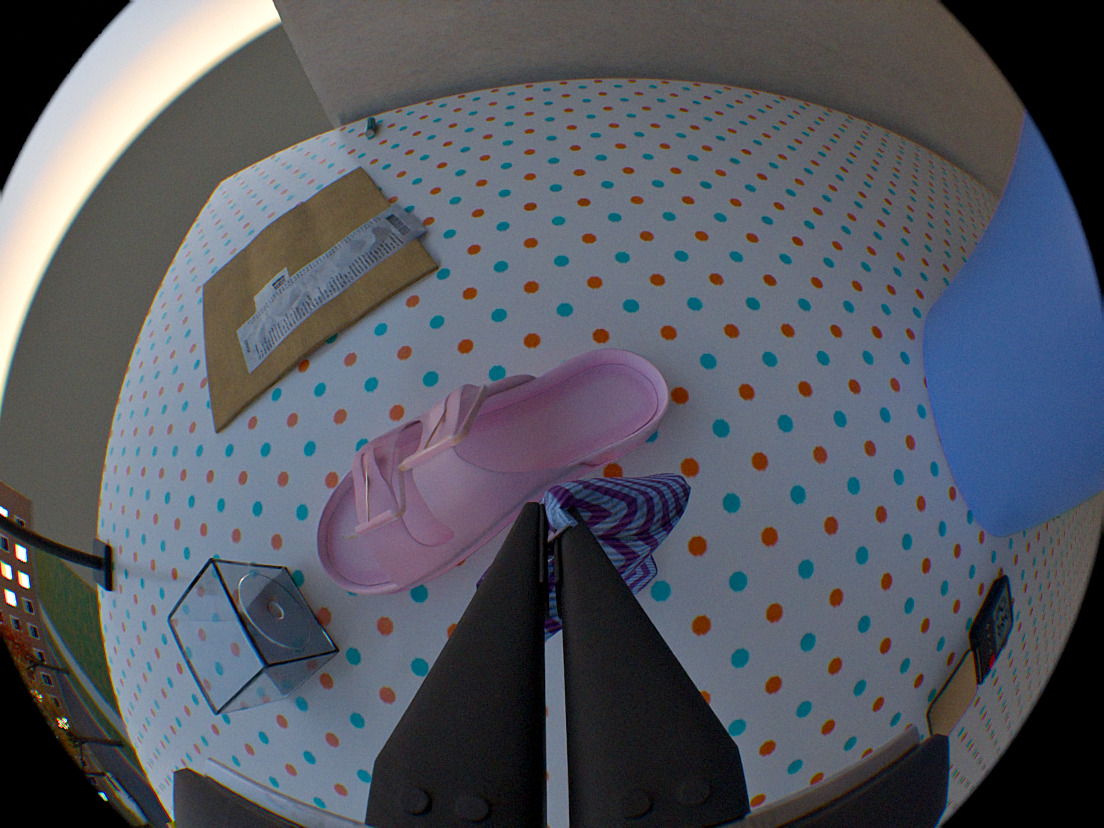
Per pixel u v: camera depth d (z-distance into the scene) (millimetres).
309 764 189
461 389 206
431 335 303
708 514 232
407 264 329
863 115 489
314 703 210
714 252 302
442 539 236
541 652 63
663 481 133
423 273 323
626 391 254
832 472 227
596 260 311
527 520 90
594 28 452
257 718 204
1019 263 89
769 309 277
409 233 345
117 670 211
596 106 409
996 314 131
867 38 284
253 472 281
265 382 306
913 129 448
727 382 261
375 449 221
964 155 403
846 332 262
